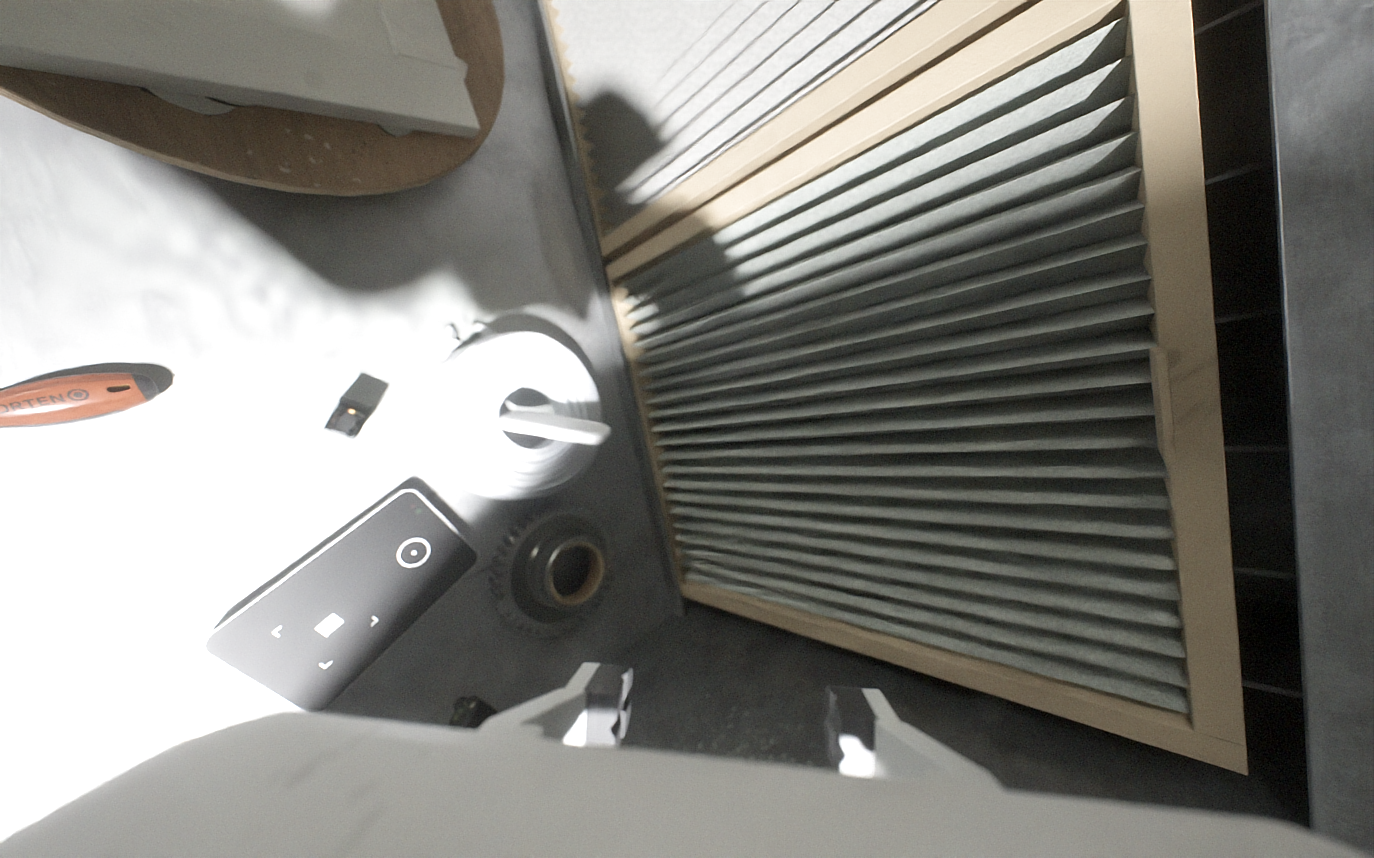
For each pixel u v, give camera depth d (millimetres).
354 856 53
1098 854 58
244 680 294
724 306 457
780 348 429
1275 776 258
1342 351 184
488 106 411
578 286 517
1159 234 218
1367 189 172
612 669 119
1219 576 232
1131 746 292
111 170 270
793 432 412
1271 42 179
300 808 60
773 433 429
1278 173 185
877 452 352
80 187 261
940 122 279
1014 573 305
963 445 314
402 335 379
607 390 536
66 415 239
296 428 323
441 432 353
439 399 353
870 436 382
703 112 411
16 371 240
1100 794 269
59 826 55
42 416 233
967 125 282
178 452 281
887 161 315
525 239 472
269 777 65
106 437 261
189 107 269
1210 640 240
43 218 251
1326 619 204
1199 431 224
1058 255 270
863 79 292
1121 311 246
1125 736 277
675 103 421
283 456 317
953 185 288
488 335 423
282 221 327
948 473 320
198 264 294
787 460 444
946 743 322
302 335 330
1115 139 231
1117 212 234
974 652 338
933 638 362
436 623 380
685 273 456
